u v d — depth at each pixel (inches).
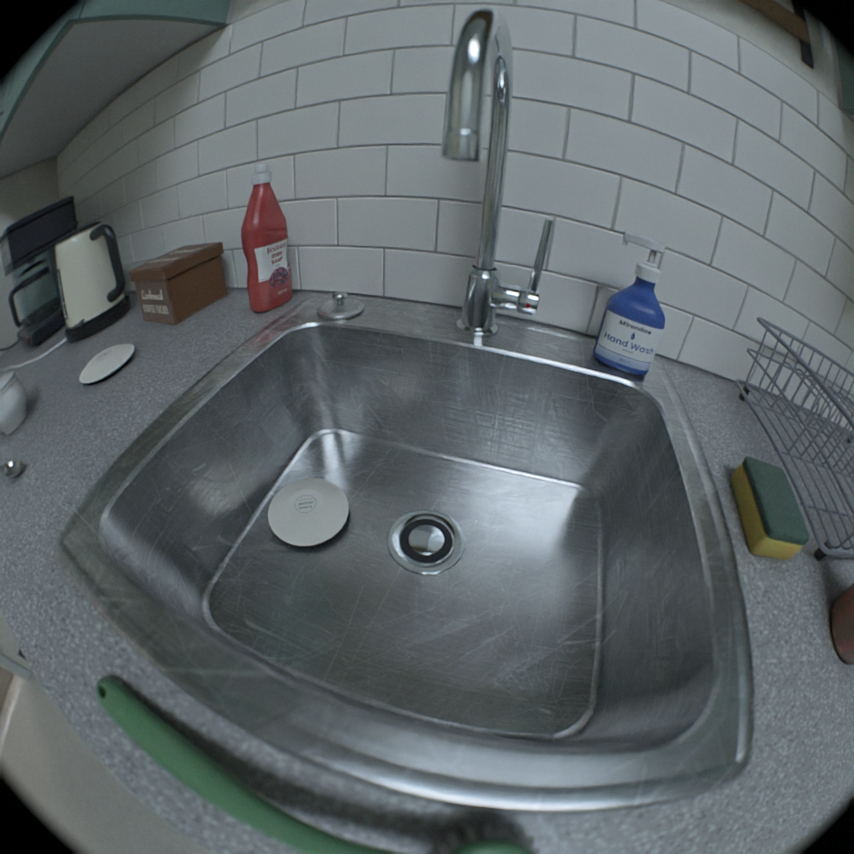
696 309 15.46
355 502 17.45
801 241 10.04
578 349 16.97
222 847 2.04
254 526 15.66
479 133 6.20
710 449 11.93
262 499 16.77
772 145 7.61
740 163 9.38
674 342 17.10
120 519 8.25
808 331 12.79
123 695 3.72
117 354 13.68
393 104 12.80
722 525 8.82
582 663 11.60
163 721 3.78
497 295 15.67
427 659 11.83
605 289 16.69
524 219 15.63
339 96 12.71
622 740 6.19
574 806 3.52
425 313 18.73
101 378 12.86
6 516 5.89
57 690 3.03
